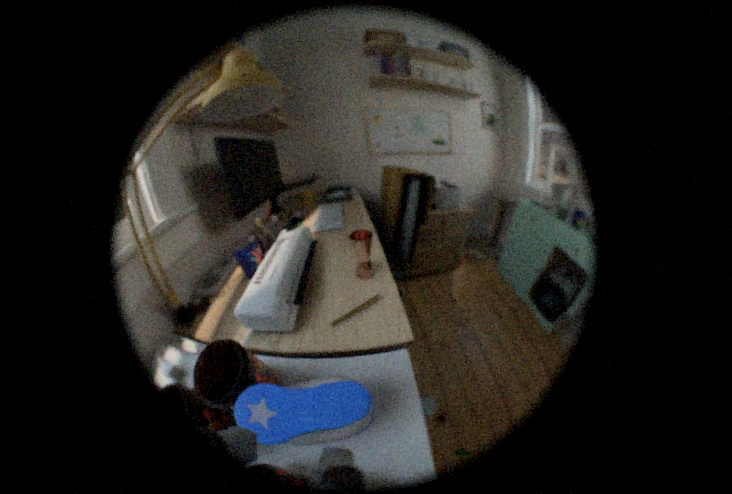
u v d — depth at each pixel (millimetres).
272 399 92
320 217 659
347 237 526
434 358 734
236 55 86
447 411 456
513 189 1145
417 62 702
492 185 1329
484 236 1683
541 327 585
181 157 292
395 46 544
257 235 657
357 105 950
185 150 302
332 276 374
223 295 343
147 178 171
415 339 867
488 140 1059
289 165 1175
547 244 597
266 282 279
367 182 1312
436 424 415
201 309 280
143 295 160
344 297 316
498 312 846
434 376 643
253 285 274
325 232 579
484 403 411
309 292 337
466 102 835
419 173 520
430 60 658
